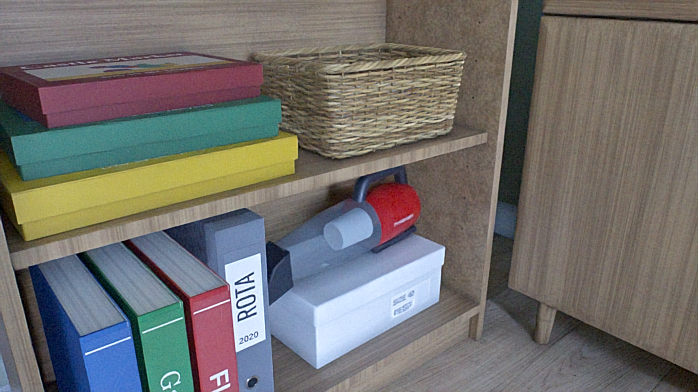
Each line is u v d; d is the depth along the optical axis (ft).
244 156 2.184
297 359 2.946
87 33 2.413
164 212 1.970
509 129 4.870
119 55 2.530
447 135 3.042
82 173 1.837
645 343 2.803
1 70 2.091
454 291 3.624
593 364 3.355
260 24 2.961
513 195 5.000
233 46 2.895
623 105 2.611
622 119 2.630
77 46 2.401
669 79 2.425
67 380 1.995
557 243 3.071
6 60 2.238
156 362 1.725
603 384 3.181
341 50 3.205
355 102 2.471
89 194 1.816
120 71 2.042
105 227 1.842
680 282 2.591
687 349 2.634
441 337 3.406
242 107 2.164
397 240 3.385
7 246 1.581
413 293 3.284
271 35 3.025
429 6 3.235
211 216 2.087
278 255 2.805
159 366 1.736
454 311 3.397
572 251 3.008
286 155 2.323
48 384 2.730
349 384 2.824
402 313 3.263
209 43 2.802
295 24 3.105
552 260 3.122
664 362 3.368
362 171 2.550
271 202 3.351
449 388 3.154
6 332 1.643
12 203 1.678
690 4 2.292
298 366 2.891
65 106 1.786
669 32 2.387
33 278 2.075
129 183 1.898
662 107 2.476
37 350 2.660
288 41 3.107
